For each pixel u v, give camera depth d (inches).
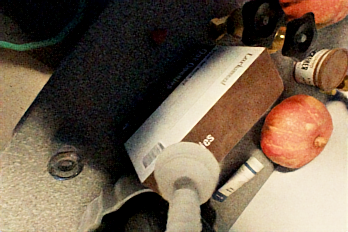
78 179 13.18
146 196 15.10
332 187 18.76
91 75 11.35
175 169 4.61
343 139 20.02
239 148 18.96
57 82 10.76
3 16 28.11
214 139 8.83
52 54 40.31
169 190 4.76
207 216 15.17
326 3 12.32
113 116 12.71
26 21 29.32
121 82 12.20
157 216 14.25
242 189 21.48
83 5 31.69
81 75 11.14
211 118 8.34
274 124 16.78
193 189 4.33
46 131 11.36
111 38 11.14
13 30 29.06
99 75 11.53
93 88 11.64
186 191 4.07
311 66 16.51
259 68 8.52
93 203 12.52
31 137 11.14
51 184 12.53
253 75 8.51
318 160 20.65
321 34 18.33
